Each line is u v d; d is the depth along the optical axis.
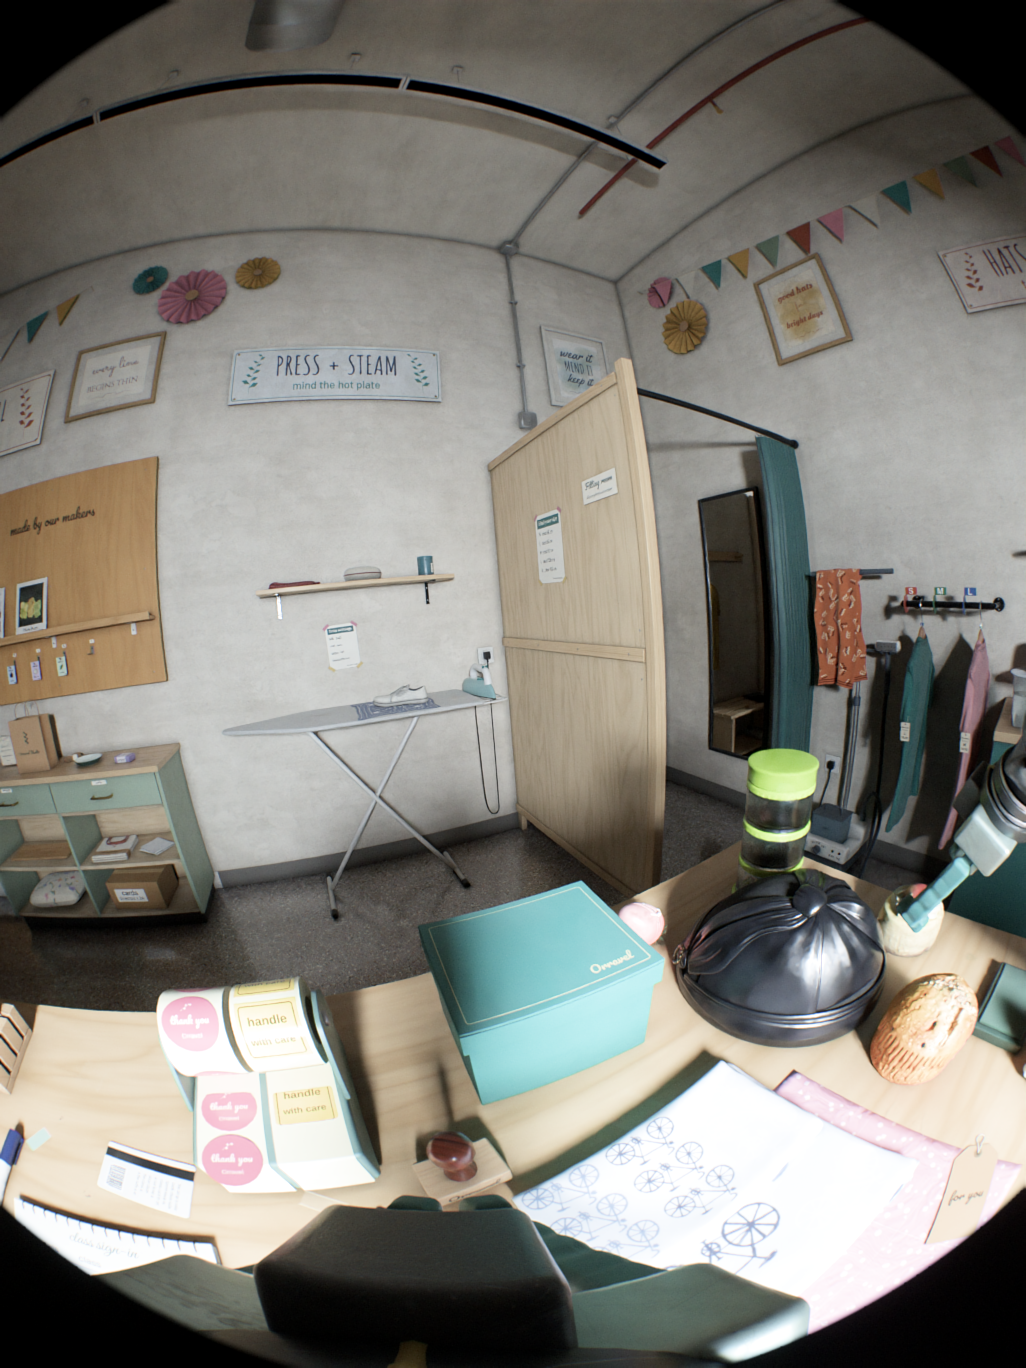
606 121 1.040
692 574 2.584
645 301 2.372
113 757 1.520
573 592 1.756
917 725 1.201
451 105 0.940
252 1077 0.192
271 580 1.919
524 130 1.141
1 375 1.039
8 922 1.070
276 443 1.855
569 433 1.609
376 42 0.455
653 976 0.256
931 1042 0.129
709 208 1.609
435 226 1.896
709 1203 0.105
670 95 0.779
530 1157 0.176
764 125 0.801
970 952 0.213
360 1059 0.268
